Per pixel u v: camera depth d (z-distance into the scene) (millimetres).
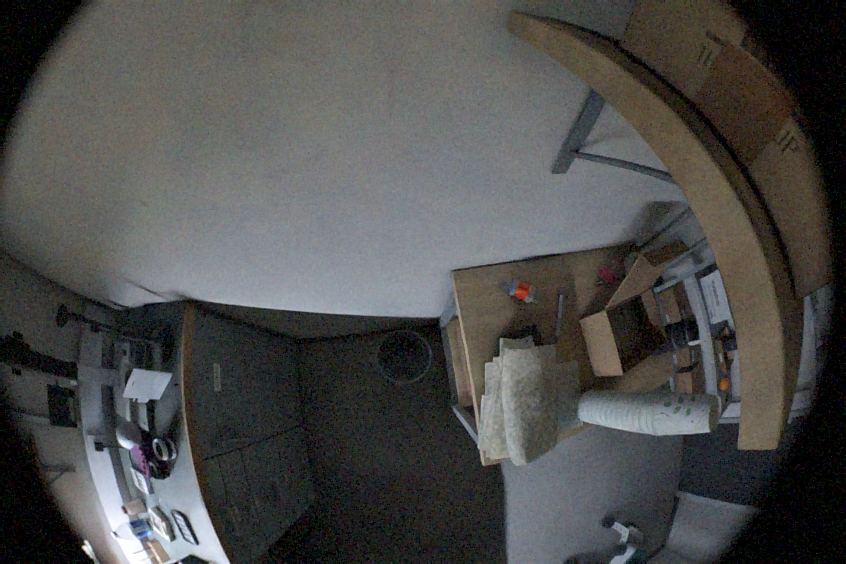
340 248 396
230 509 328
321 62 126
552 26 70
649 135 50
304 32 99
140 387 311
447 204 323
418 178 269
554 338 476
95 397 258
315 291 571
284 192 251
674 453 702
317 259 419
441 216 349
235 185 219
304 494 755
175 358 430
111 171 115
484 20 103
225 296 521
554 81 148
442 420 1095
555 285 524
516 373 406
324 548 742
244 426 605
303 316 785
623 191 309
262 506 480
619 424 269
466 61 138
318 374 1214
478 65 141
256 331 847
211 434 446
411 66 142
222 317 658
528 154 241
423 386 1172
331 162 226
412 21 105
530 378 404
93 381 243
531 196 320
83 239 159
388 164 242
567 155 231
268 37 93
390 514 875
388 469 996
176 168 165
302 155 209
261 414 724
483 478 941
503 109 184
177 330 461
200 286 442
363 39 115
